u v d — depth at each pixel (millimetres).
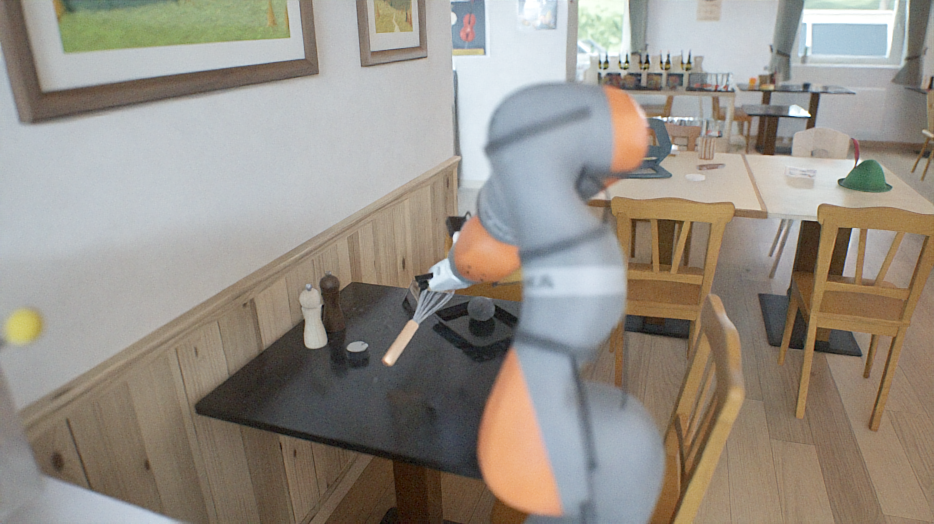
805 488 1994
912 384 2530
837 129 7363
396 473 1556
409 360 1422
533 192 748
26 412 960
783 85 7111
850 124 7298
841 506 1907
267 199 1540
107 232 1099
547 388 739
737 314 3214
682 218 2148
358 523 1929
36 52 923
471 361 1410
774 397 2494
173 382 1271
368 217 2016
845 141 3557
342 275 1906
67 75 979
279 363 1424
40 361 994
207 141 1320
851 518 1857
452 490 2060
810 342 2267
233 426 1470
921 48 6759
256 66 1421
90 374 1069
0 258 914
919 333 2941
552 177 747
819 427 2294
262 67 1437
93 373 1072
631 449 726
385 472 2154
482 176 5815
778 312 3184
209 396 1300
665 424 2358
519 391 750
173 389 1273
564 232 745
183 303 1299
